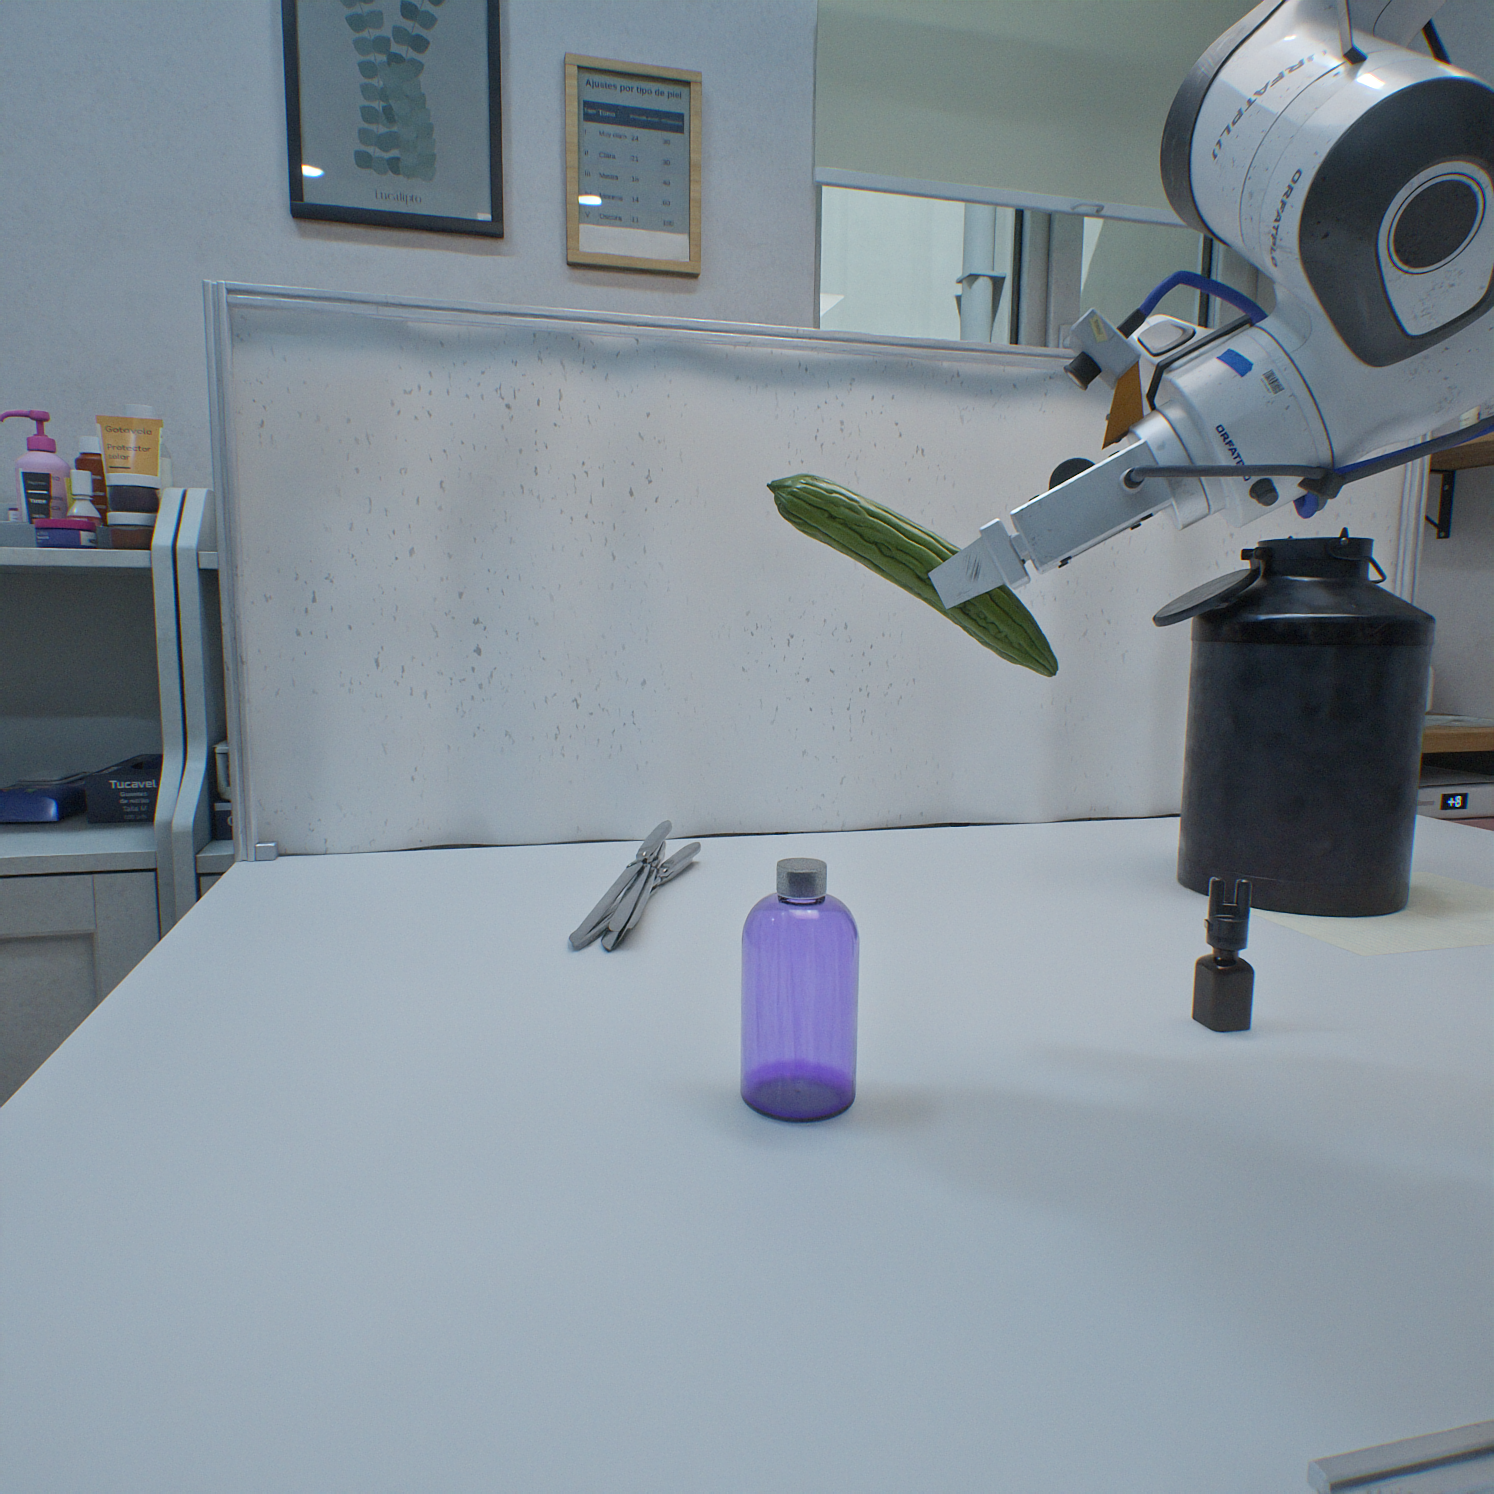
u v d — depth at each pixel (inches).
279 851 44.52
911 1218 18.03
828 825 50.15
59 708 59.40
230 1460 12.77
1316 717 35.78
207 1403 13.68
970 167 69.07
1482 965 31.58
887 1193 18.81
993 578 21.53
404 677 44.70
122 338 58.66
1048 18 69.18
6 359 57.40
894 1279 16.37
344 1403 13.70
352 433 42.97
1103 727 53.82
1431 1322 15.49
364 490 43.31
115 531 48.45
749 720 49.05
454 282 62.64
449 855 44.46
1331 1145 20.68
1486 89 16.09
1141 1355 14.74
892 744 50.81
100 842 48.56
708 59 64.69
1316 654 35.56
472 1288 16.05
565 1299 15.82
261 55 58.62
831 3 65.52
